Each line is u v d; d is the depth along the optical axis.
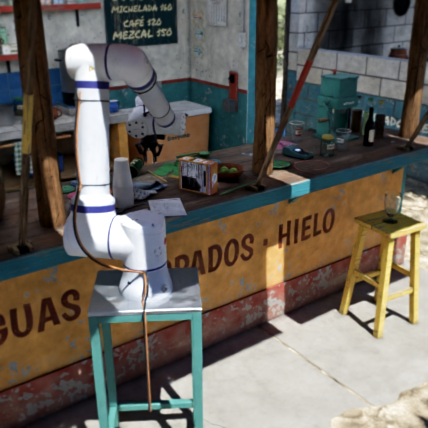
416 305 3.253
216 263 2.959
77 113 1.942
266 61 2.748
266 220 3.077
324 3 6.537
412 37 3.412
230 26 4.741
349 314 3.395
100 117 1.958
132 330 2.775
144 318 1.964
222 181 2.882
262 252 3.137
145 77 1.969
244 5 4.541
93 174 1.984
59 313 2.504
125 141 4.578
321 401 2.702
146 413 2.636
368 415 2.612
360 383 2.819
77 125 1.941
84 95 1.934
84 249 1.914
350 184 3.397
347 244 3.565
